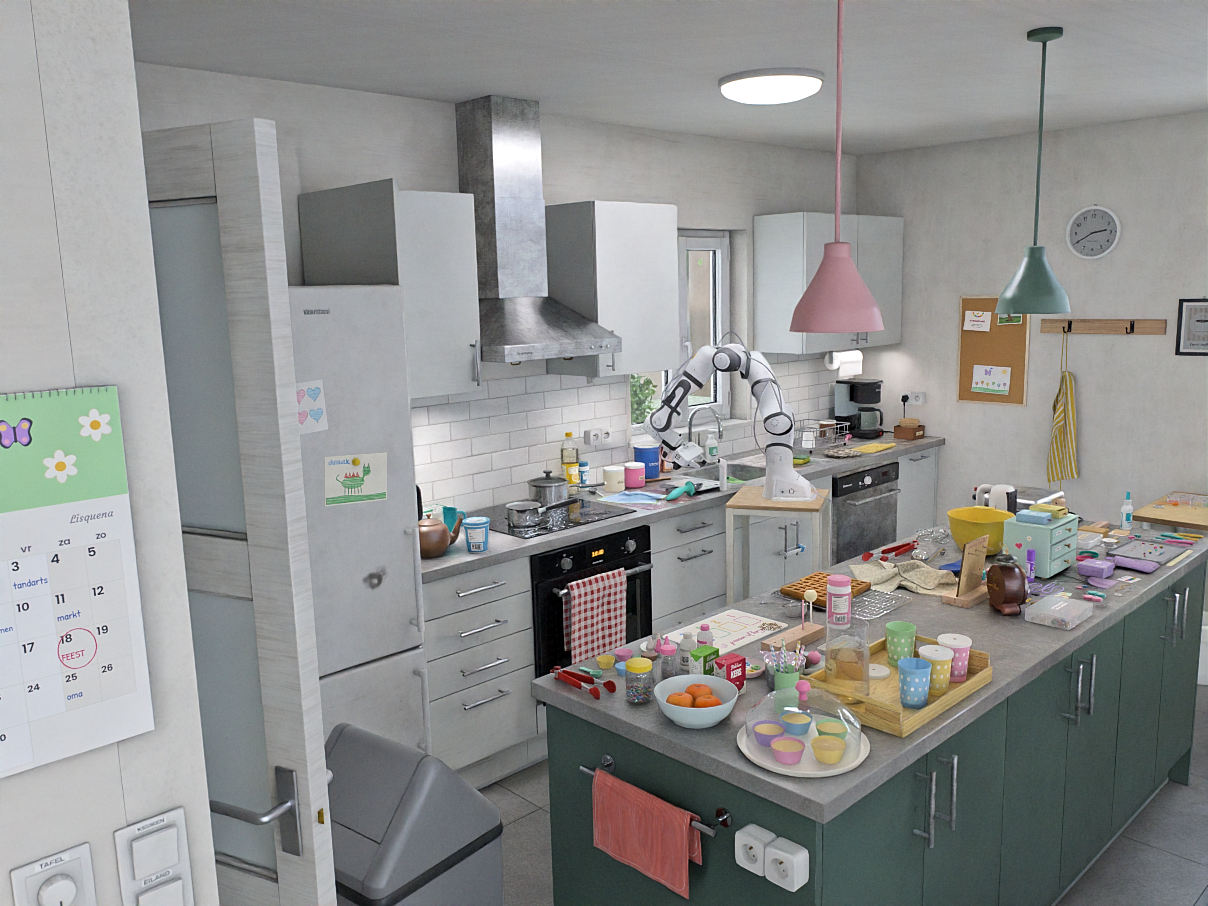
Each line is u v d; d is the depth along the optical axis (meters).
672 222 4.304
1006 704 2.333
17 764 1.092
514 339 3.625
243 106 3.293
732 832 1.946
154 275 1.152
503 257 3.816
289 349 1.434
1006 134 5.130
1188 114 4.582
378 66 3.198
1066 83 3.790
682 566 4.221
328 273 3.362
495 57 3.115
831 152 5.661
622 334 4.162
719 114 4.286
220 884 1.650
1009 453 5.415
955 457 5.647
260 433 1.442
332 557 2.949
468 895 2.175
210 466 1.523
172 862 1.226
